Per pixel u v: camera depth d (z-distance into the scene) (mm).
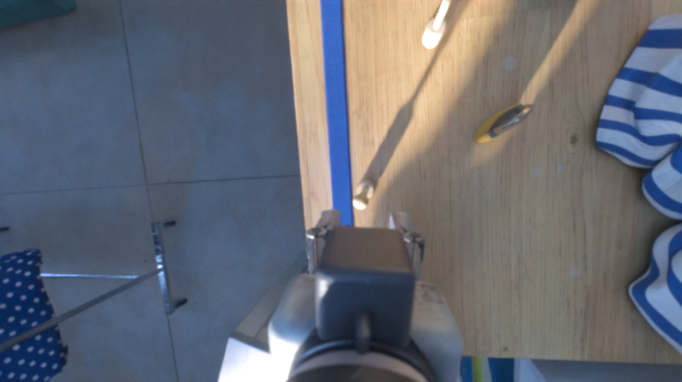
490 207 274
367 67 276
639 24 234
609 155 251
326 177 298
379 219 295
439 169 278
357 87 280
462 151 272
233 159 1171
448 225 284
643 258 257
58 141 1311
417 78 270
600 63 243
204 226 1238
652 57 222
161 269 1180
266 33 1077
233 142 1161
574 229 264
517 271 278
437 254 289
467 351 298
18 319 769
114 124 1246
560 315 277
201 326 1314
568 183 260
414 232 139
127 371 1432
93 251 1363
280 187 1153
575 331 277
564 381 294
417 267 110
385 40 270
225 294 1267
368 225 298
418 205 286
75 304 1430
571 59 246
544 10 244
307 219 308
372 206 294
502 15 250
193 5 1111
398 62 271
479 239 280
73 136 1292
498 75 258
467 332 295
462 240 283
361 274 53
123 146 1253
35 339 804
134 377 1429
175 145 1208
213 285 1272
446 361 61
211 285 1274
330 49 278
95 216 1332
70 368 1500
